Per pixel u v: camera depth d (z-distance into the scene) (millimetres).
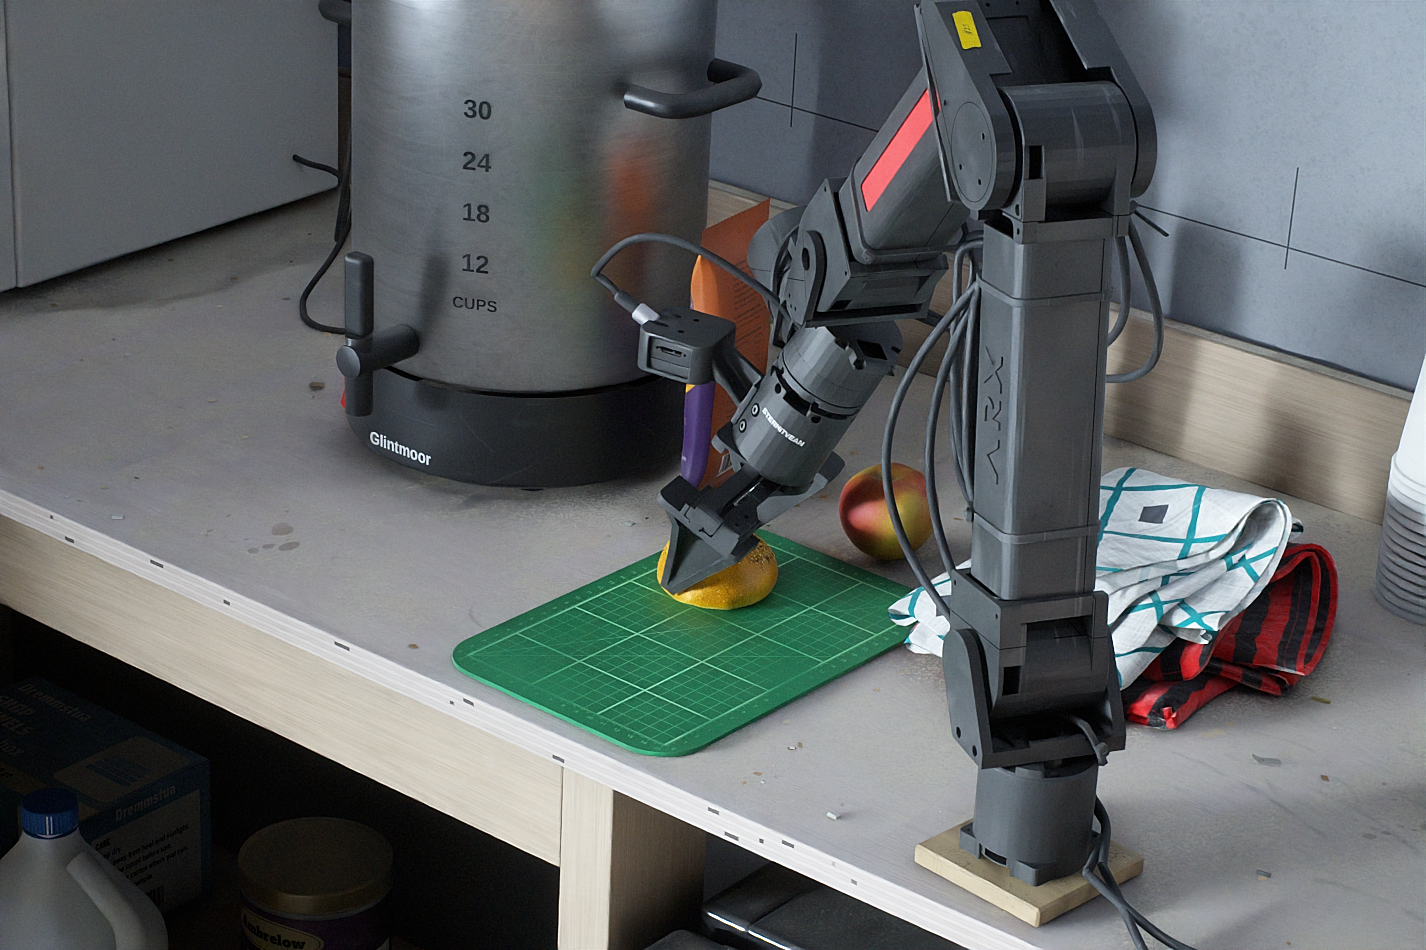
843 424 1867
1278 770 1794
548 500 2077
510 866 2784
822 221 1785
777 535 2037
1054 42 1617
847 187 1755
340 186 2611
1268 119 2092
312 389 2226
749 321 2020
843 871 1686
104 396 2198
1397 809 1760
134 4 2342
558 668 1860
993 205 1551
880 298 1794
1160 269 2179
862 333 1842
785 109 2343
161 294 2376
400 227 2023
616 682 1847
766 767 1771
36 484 2065
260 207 2506
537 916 2781
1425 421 1935
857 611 1944
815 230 1796
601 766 1779
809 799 1741
